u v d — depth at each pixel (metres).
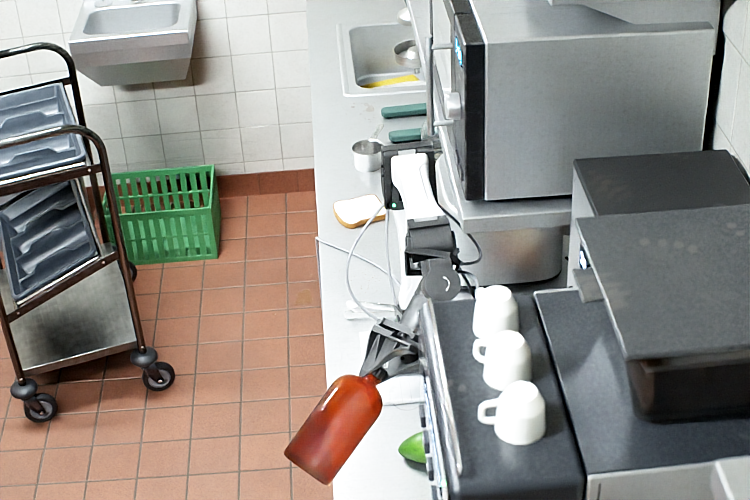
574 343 1.416
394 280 2.515
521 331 1.441
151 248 4.159
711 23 1.725
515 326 1.428
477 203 1.868
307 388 3.609
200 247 4.171
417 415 2.172
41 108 3.560
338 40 3.537
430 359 1.413
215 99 4.298
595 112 1.768
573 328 1.440
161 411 3.550
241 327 3.873
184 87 4.260
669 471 1.236
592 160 1.705
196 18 4.054
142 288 4.079
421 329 1.470
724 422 1.288
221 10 4.096
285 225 4.363
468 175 1.819
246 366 3.708
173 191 4.367
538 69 1.719
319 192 2.830
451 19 1.822
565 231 1.930
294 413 3.518
